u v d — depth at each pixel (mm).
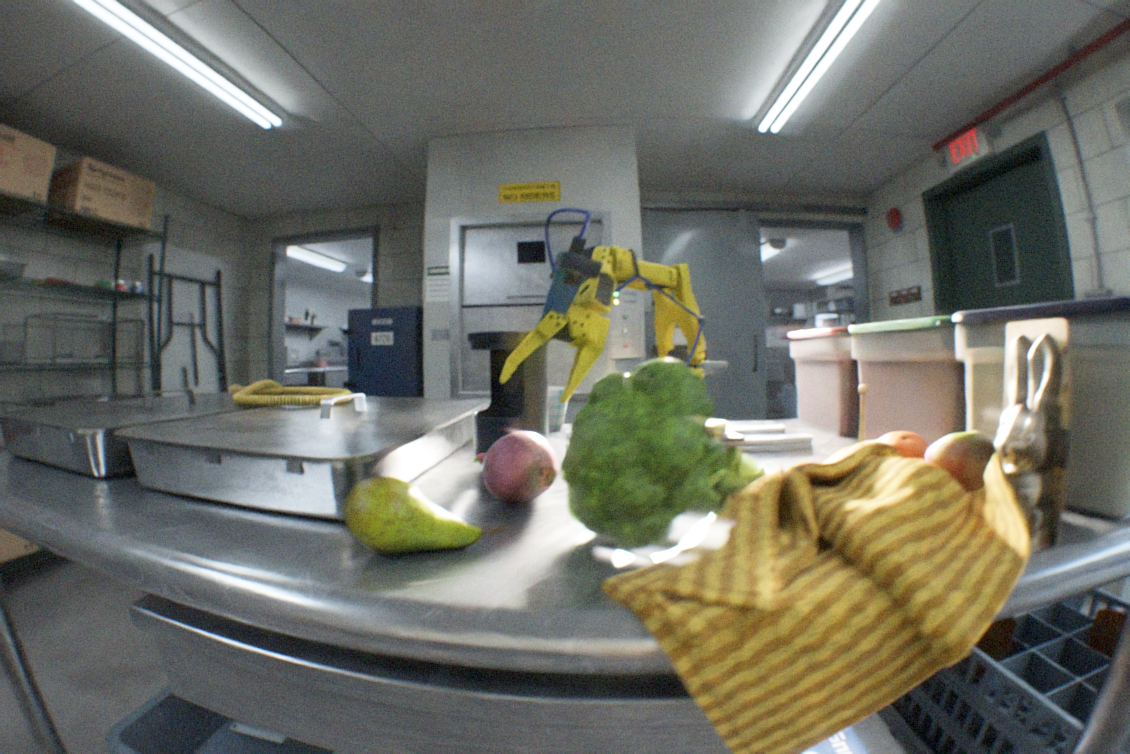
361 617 231
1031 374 235
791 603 212
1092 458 225
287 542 309
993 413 338
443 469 565
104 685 837
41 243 1612
